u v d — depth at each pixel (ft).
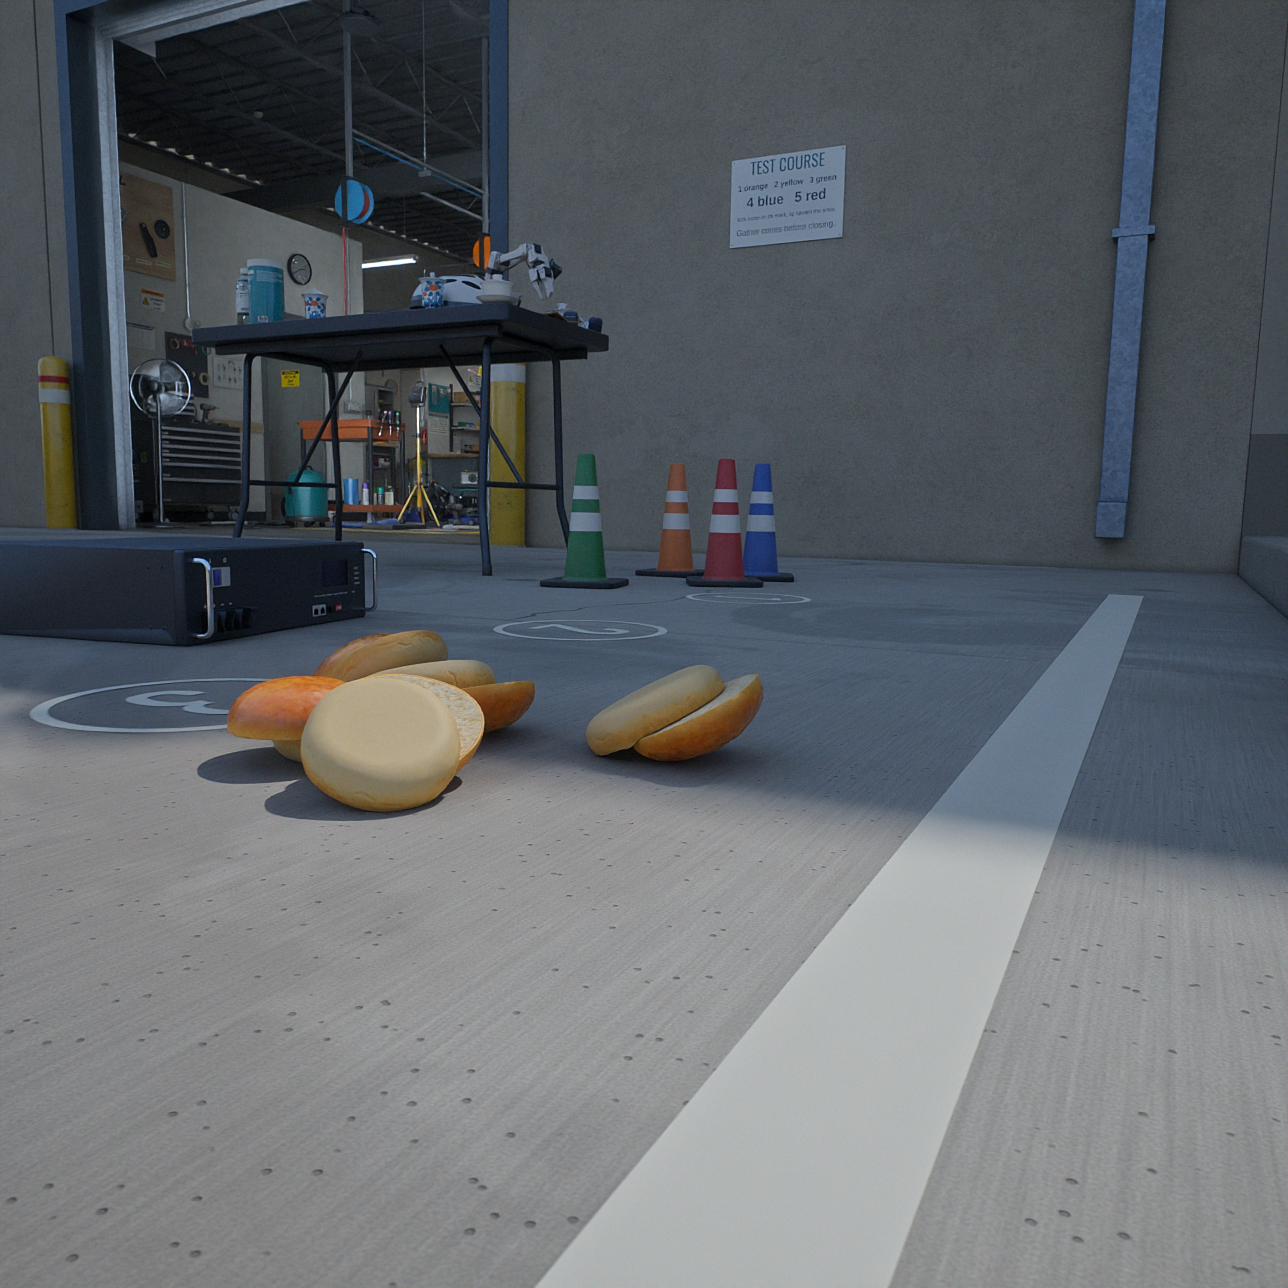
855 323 14.057
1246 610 7.451
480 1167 1.026
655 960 1.503
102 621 4.746
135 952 1.499
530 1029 1.298
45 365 20.750
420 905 1.693
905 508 14.027
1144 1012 1.372
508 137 16.128
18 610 4.884
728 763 2.679
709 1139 1.074
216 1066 1.200
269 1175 1.008
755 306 14.655
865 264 13.913
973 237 13.273
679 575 9.897
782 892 1.780
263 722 2.458
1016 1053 1.261
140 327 29.854
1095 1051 1.269
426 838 2.034
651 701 2.602
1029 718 3.332
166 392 24.440
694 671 2.683
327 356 11.646
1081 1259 0.914
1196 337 12.292
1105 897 1.783
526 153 16.018
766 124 14.305
